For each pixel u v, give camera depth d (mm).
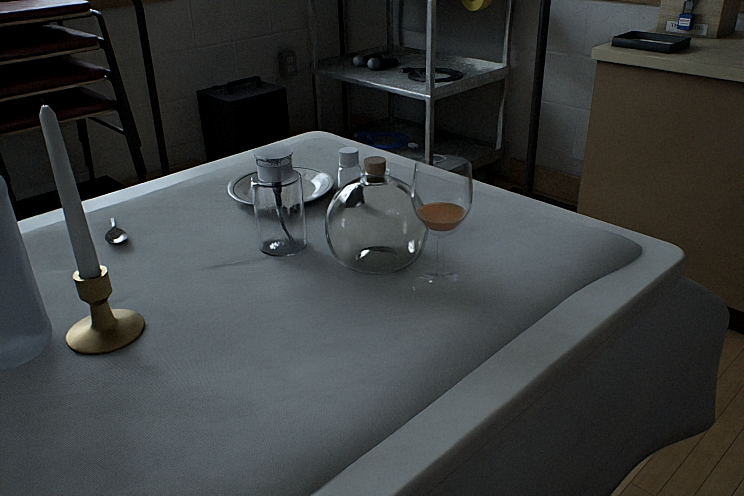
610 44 1866
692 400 930
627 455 876
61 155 606
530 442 642
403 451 547
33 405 608
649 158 1847
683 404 926
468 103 2976
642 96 1799
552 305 732
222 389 620
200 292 776
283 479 515
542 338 680
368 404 587
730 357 1811
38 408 604
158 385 628
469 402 598
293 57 3138
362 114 3524
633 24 2317
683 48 1789
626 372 757
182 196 1013
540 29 2268
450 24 2892
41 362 665
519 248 839
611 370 738
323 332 697
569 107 2614
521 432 635
